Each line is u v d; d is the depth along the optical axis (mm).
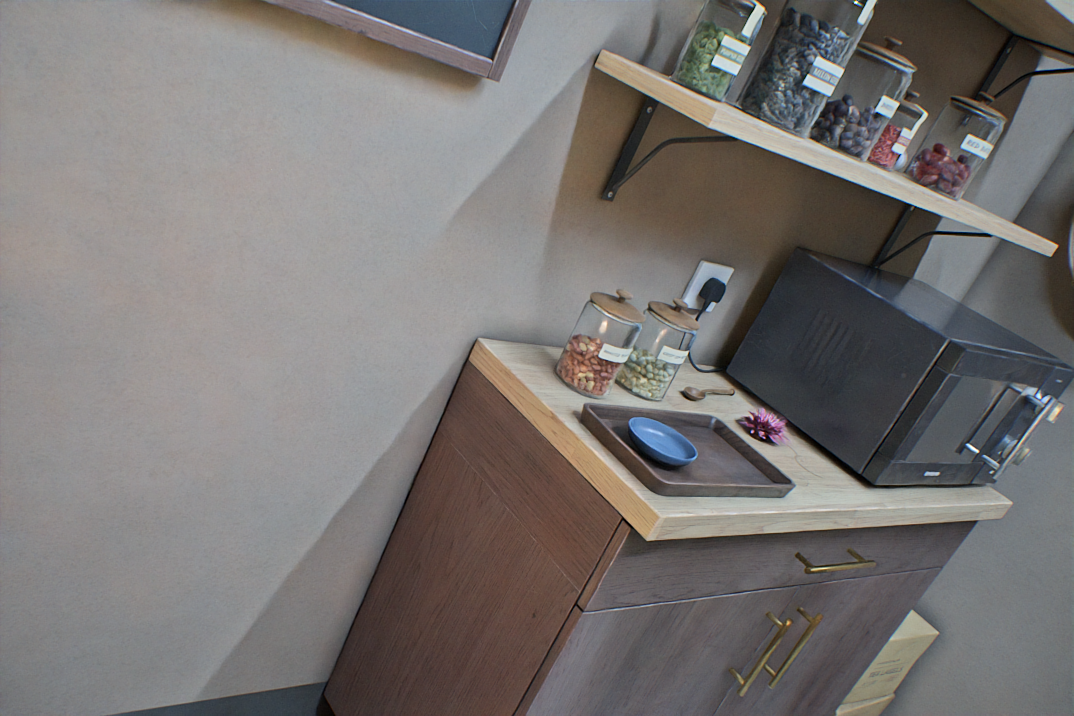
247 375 1283
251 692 1674
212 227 1135
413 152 1220
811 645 1787
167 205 1090
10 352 1093
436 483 1525
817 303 1634
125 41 969
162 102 1022
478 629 1433
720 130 1145
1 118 950
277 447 1383
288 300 1249
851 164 1316
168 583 1424
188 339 1204
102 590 1365
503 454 1401
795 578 1569
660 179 1479
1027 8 1442
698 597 1428
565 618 1292
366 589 1677
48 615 1340
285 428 1371
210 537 1415
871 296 1559
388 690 1611
